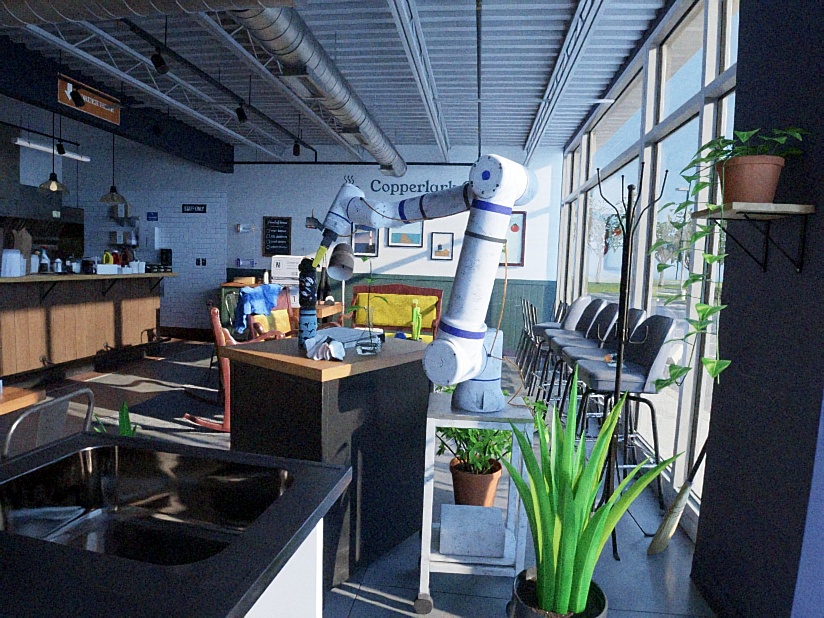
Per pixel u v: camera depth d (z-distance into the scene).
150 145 5.715
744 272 1.790
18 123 6.414
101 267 5.157
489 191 1.511
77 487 0.993
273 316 4.848
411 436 2.174
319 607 1.006
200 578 0.616
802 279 1.450
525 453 1.271
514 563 1.778
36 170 7.424
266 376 1.902
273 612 1.011
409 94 4.927
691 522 2.369
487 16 3.293
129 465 1.039
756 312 1.698
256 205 7.526
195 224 7.678
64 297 4.887
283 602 1.005
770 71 1.646
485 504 2.570
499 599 1.901
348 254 5.726
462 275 1.601
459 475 2.552
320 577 1.005
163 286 7.816
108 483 1.039
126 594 0.576
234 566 0.645
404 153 7.177
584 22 2.814
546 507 1.326
